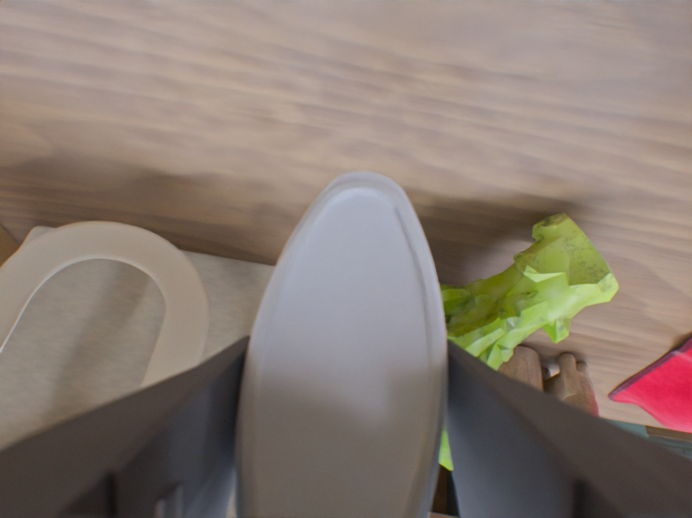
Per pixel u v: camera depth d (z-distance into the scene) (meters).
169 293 0.284
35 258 0.276
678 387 0.419
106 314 0.347
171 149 0.284
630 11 0.186
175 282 0.290
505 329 0.258
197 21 0.214
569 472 0.059
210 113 0.257
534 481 0.068
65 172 0.315
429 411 0.102
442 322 0.116
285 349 0.112
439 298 0.120
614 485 0.055
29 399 0.308
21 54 0.242
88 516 0.054
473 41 0.204
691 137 0.229
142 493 0.064
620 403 0.511
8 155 0.309
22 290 0.268
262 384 0.108
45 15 0.222
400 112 0.240
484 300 0.280
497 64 0.211
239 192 0.308
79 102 0.263
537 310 0.263
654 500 0.052
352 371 0.109
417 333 0.115
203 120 0.262
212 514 0.093
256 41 0.218
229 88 0.242
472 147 0.252
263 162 0.282
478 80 0.219
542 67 0.210
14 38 0.235
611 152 0.242
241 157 0.281
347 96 0.236
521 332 0.273
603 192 0.265
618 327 0.383
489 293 0.279
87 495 0.053
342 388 0.107
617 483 0.056
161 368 0.257
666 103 0.216
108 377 0.324
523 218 0.292
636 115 0.223
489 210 0.290
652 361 0.423
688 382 0.408
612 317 0.371
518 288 0.267
